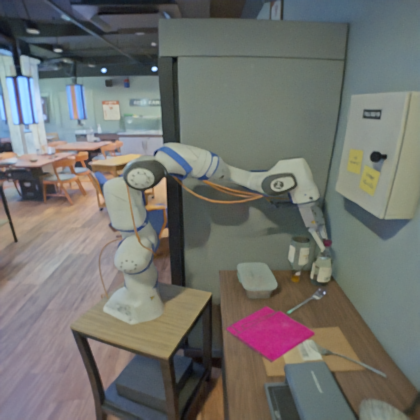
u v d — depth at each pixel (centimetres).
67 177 428.6
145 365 129.5
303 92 103.5
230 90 103.0
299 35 95.8
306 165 93.2
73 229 339.1
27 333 173.6
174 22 93.9
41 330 176.9
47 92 818.8
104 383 141.1
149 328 101.3
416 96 56.5
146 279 99.7
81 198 459.0
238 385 64.7
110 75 805.2
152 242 97.7
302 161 92.6
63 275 243.1
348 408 51.4
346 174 84.2
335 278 110.6
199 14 373.6
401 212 66.9
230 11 405.4
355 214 96.0
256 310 92.5
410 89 66.9
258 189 95.1
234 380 66.2
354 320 86.8
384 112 64.8
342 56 98.5
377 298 81.3
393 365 69.8
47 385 140.6
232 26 94.6
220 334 150.4
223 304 95.4
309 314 90.4
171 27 94.5
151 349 91.5
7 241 303.8
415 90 65.1
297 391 53.8
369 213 87.5
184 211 121.8
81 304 206.0
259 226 125.0
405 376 67.4
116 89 820.6
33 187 444.5
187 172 84.6
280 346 75.7
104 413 122.8
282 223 124.5
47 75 800.2
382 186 66.4
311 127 108.4
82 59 749.5
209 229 125.3
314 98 104.3
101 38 458.2
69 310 198.7
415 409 61.2
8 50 421.0
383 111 65.2
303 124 108.0
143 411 115.9
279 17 188.4
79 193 486.7
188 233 126.0
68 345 165.8
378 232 82.6
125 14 261.2
